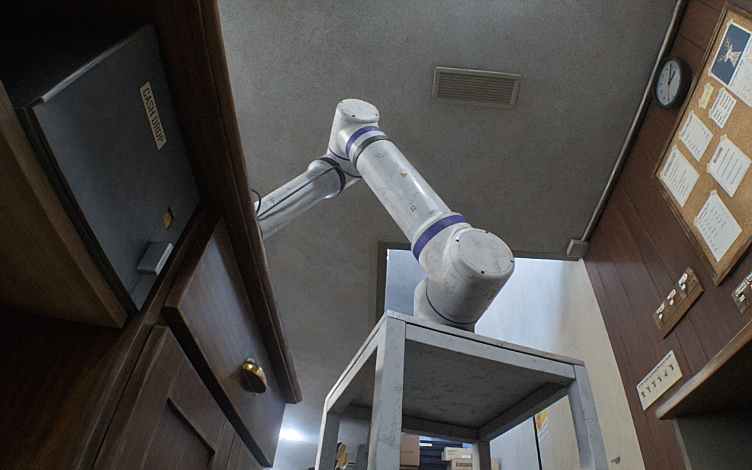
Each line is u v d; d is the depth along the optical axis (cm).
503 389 93.7
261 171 208.6
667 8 139.2
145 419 35.4
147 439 35.5
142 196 38.4
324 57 166.4
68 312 36.7
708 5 123.8
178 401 42.3
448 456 435.2
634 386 165.0
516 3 146.2
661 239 156.9
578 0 142.5
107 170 32.5
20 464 26.9
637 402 160.7
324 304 282.2
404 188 107.0
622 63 157.6
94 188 30.9
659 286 155.8
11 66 29.3
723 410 89.0
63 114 26.3
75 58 29.4
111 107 31.9
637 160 178.3
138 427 34.1
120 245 35.2
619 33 149.2
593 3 142.5
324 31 158.8
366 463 175.1
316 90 176.9
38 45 33.2
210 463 51.4
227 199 52.0
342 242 240.2
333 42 161.8
